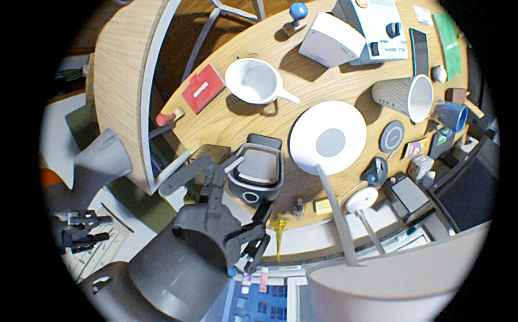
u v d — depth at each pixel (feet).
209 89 0.641
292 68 0.600
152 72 0.604
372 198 1.090
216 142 0.918
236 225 0.367
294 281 1.268
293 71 0.609
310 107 0.724
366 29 0.260
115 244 1.357
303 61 0.568
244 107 0.757
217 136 0.888
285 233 1.746
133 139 0.826
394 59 0.310
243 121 0.812
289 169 1.013
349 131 0.727
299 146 0.830
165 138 2.650
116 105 0.601
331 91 0.649
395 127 0.666
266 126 0.823
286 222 1.397
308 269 0.253
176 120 0.822
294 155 0.874
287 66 0.595
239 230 0.369
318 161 0.887
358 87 0.601
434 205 0.630
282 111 0.757
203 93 0.655
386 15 0.172
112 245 1.250
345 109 0.650
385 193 1.070
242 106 0.754
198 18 1.576
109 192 1.839
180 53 2.115
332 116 0.688
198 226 0.267
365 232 1.102
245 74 0.515
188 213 0.259
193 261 0.166
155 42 0.429
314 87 0.650
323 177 0.757
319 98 0.685
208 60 0.578
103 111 0.614
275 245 1.639
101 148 0.613
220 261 0.267
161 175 1.721
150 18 0.252
